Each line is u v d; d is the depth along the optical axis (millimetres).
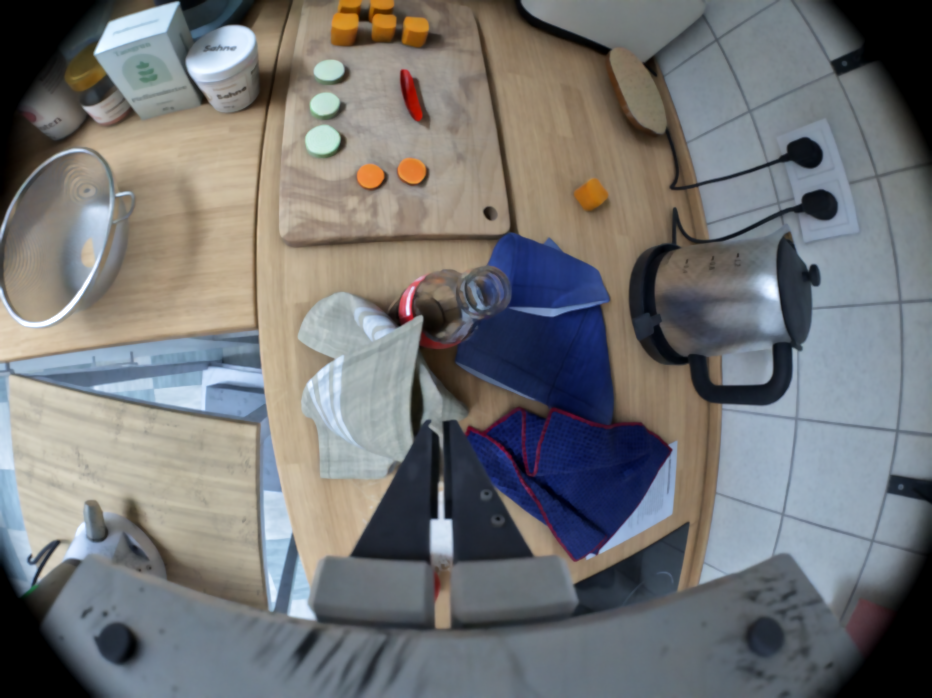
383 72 281
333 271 289
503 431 337
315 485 282
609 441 353
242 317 262
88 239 199
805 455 310
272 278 270
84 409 231
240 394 814
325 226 269
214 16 204
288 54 261
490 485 75
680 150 444
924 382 155
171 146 227
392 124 286
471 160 313
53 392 213
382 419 118
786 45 216
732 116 345
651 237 420
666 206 435
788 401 341
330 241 278
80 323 200
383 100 282
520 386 340
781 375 251
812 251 287
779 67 242
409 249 311
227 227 254
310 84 257
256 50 199
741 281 267
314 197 265
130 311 222
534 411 355
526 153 354
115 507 239
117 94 167
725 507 435
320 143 257
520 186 351
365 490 297
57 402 215
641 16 307
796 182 280
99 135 190
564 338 359
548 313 351
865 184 195
